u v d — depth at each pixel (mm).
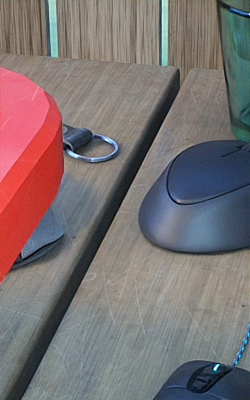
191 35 976
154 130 661
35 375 435
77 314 471
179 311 472
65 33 1006
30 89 286
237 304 476
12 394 433
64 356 445
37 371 437
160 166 596
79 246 523
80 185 577
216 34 969
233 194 516
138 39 990
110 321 466
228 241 512
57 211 553
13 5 1005
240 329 459
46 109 274
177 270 501
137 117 654
